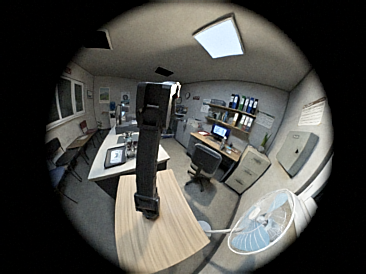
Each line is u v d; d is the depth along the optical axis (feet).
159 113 0.486
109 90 4.940
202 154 2.871
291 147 1.021
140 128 0.468
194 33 1.112
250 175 3.128
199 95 7.200
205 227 1.867
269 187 1.533
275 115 2.680
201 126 7.800
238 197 3.501
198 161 3.087
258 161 2.707
